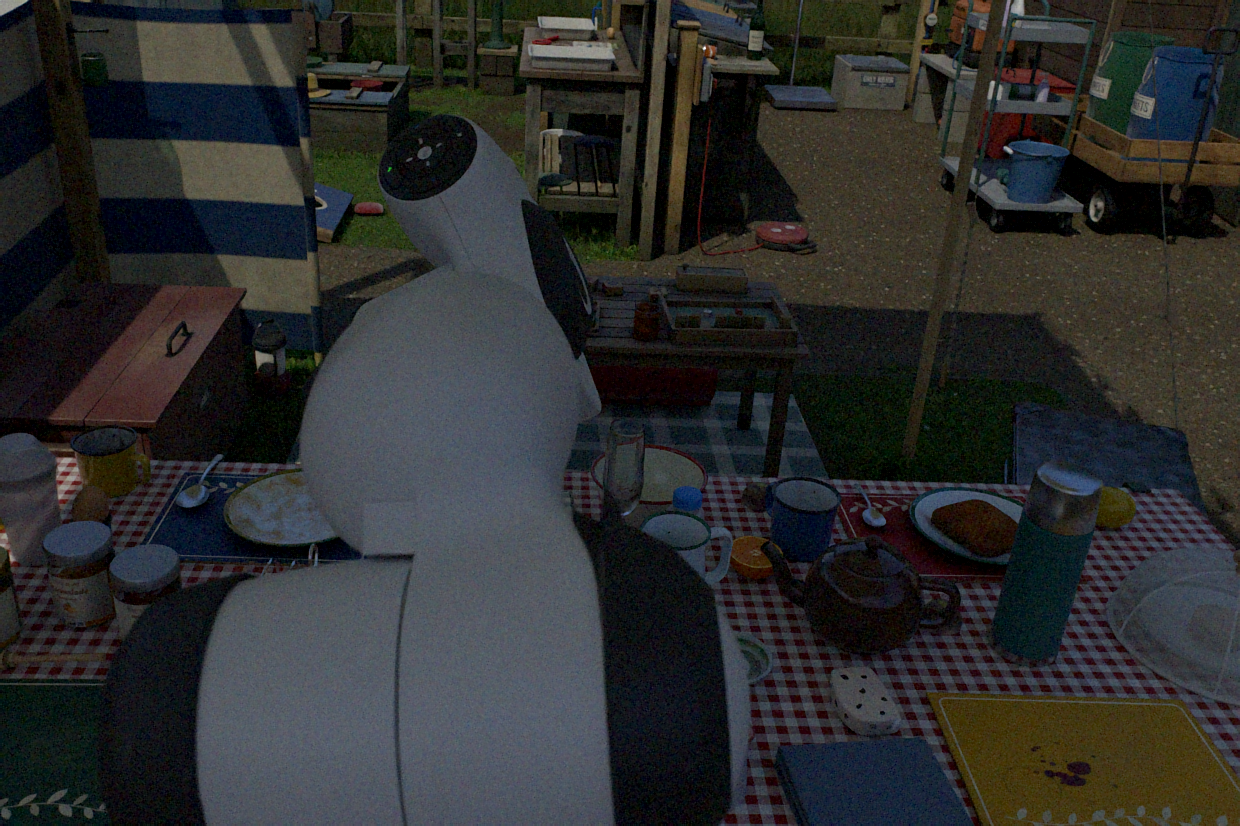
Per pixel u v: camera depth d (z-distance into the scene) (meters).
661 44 4.439
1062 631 1.317
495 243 0.699
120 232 3.501
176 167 3.436
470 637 0.346
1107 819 1.116
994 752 1.192
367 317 0.432
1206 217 5.488
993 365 4.024
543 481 0.402
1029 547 1.275
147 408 2.487
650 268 4.760
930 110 7.723
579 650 0.345
